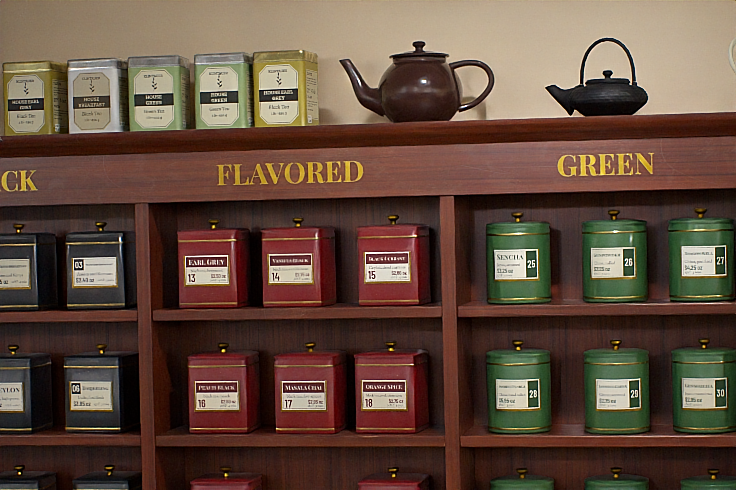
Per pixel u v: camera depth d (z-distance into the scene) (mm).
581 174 3516
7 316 3758
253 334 3852
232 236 3681
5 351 3958
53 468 3943
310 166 3617
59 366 3935
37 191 3726
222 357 3699
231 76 3683
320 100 3827
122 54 3907
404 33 3790
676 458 3691
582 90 3546
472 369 3760
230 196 3649
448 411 3583
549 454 3739
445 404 3584
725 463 3673
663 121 3455
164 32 3888
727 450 3671
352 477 3819
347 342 3814
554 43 3732
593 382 3558
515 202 3741
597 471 3722
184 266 3696
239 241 3700
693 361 3518
